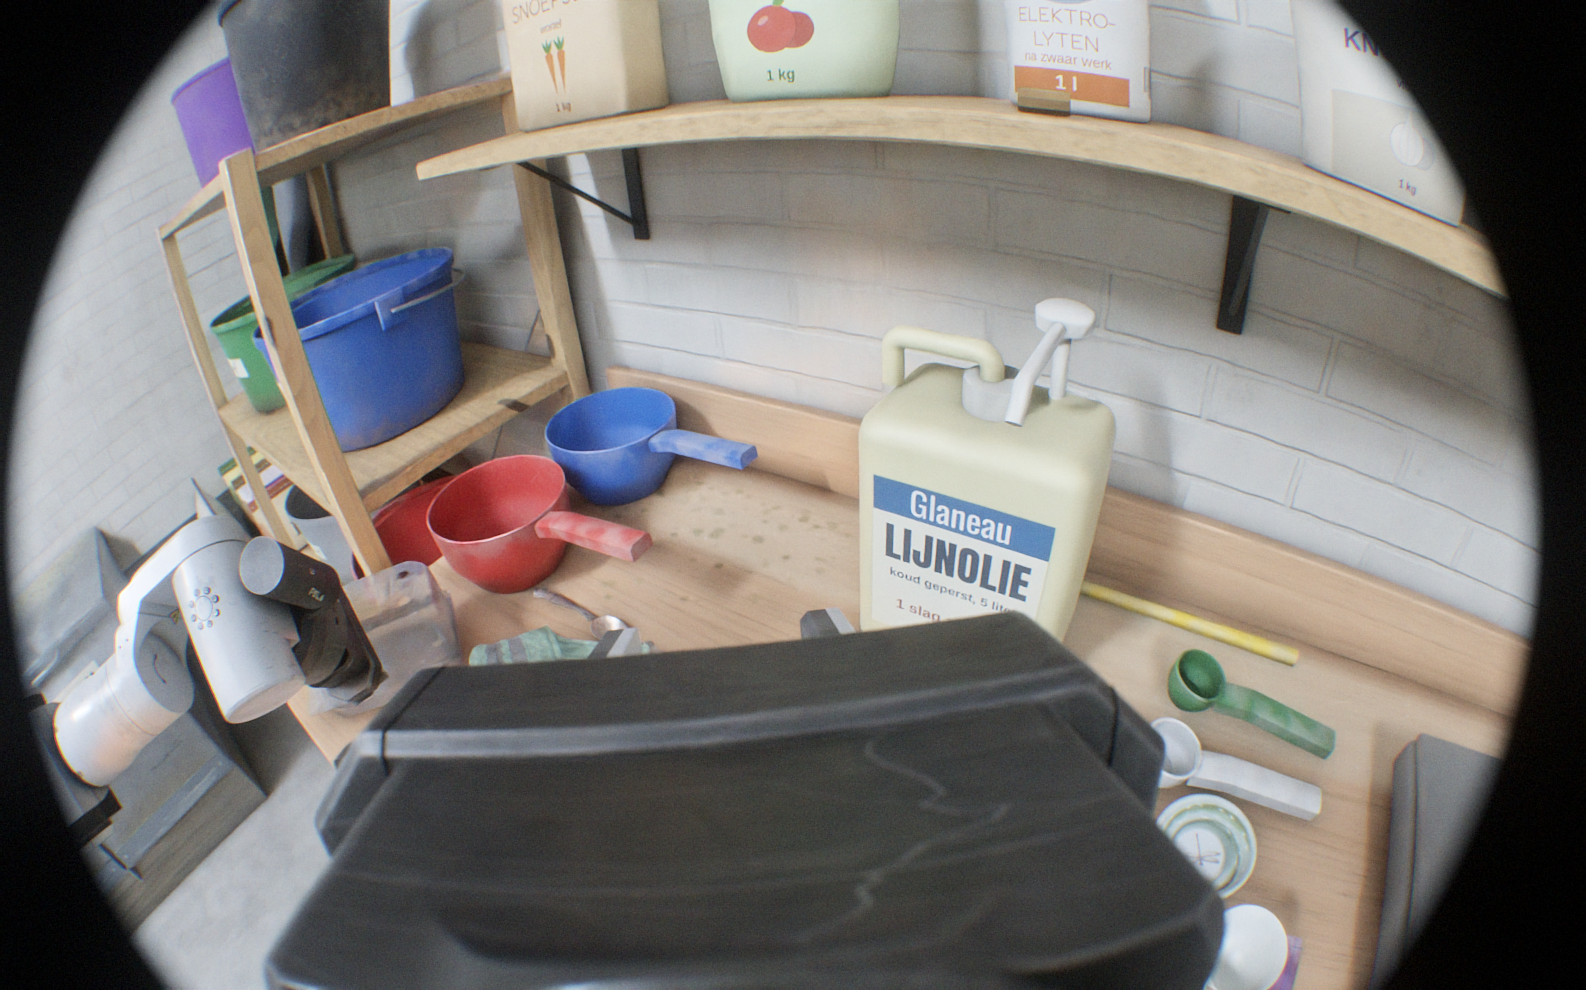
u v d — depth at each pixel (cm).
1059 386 44.7
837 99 42.9
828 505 81.4
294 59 52.0
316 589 36.7
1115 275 52.0
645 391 89.1
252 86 52.4
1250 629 58.4
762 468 88.0
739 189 68.5
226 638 29.9
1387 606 46.9
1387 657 48.8
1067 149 29.0
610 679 8.7
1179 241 46.6
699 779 6.6
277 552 31.8
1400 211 19.3
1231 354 49.0
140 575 29.0
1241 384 49.7
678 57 61.8
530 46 52.0
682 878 5.1
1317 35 20.7
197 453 149.9
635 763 7.0
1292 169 23.1
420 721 7.5
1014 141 30.4
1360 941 29.7
